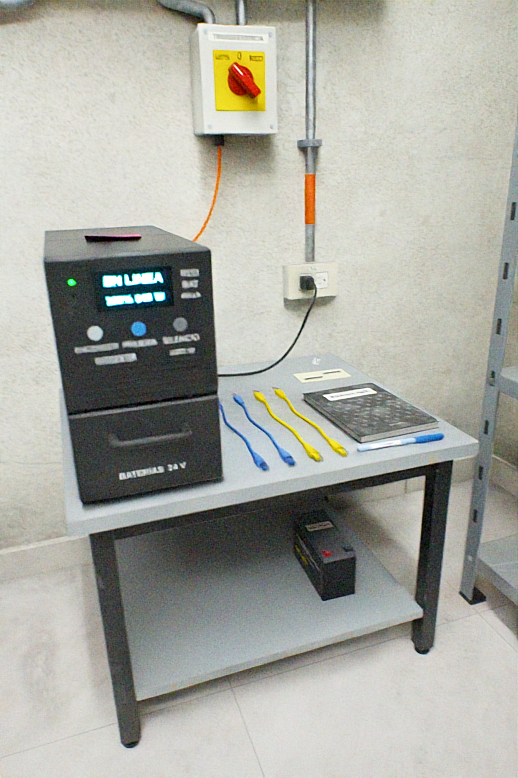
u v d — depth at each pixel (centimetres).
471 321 148.0
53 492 126.0
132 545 121.4
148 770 86.2
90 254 64.3
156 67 105.6
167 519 78.9
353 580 104.2
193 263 67.0
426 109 125.3
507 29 125.4
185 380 71.4
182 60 106.6
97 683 101.5
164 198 113.5
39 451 121.9
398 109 123.2
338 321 135.3
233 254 121.8
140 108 106.9
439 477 92.0
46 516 127.2
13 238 107.1
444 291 142.3
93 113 104.7
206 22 103.7
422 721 92.7
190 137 111.4
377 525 145.0
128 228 98.1
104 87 103.9
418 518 147.5
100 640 111.0
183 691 99.4
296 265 124.1
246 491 78.0
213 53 99.6
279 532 124.5
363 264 132.5
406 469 90.1
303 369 125.0
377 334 140.0
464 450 88.6
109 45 102.0
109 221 111.6
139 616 101.5
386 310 138.6
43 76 100.3
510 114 132.3
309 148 116.8
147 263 65.3
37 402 118.4
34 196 105.9
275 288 127.4
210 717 94.4
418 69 121.8
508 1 123.4
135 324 66.8
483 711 94.1
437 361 148.6
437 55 122.1
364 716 93.8
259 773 85.3
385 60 118.9
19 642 111.1
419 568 100.6
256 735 91.2
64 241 79.0
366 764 86.1
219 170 111.0
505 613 114.9
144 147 109.3
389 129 124.0
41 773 86.2
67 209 108.5
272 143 116.9
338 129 120.4
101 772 86.1
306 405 105.2
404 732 90.9
